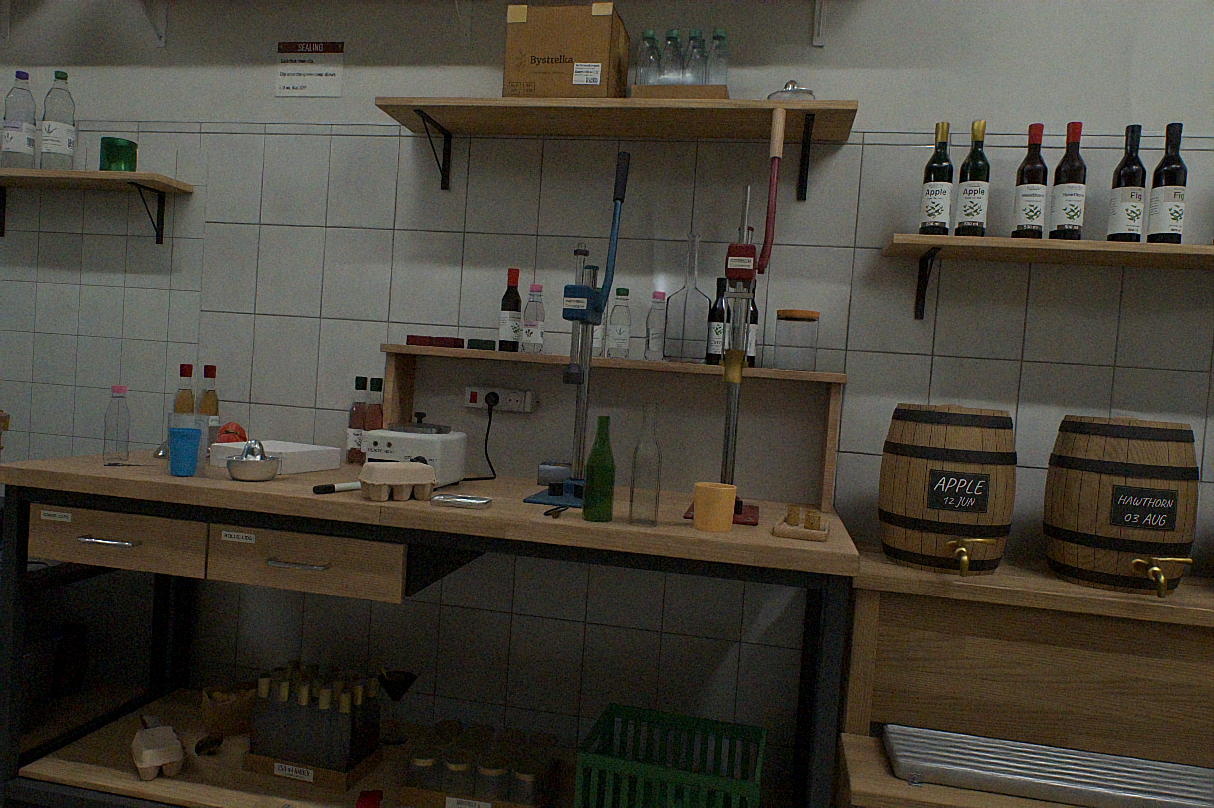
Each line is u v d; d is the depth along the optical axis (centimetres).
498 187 228.3
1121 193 187.4
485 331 229.9
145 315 249.0
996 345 205.6
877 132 209.6
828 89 211.6
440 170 226.6
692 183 218.5
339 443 238.7
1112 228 188.9
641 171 220.9
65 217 253.4
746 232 176.5
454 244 231.0
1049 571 187.7
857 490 212.5
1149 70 197.9
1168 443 168.1
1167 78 197.3
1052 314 203.1
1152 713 165.7
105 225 250.8
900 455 181.5
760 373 197.6
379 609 237.5
